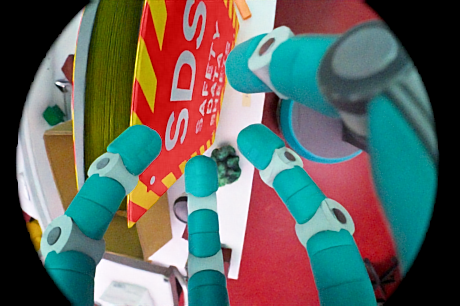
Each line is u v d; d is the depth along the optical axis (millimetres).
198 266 87
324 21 1007
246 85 68
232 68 68
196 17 155
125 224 525
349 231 67
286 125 1030
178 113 184
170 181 215
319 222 69
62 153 394
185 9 132
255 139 93
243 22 343
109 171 72
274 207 1477
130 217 145
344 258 57
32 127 412
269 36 55
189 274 85
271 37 53
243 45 62
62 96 461
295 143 1045
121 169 77
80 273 50
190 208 100
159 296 766
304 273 1662
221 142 433
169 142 182
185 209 384
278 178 85
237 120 410
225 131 423
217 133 427
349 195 1343
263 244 1616
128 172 81
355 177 1292
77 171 138
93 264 57
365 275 53
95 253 62
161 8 104
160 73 130
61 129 339
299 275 1679
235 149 433
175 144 199
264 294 1840
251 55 59
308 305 1813
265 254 1651
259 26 342
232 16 273
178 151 214
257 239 1608
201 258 90
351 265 55
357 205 1359
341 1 942
